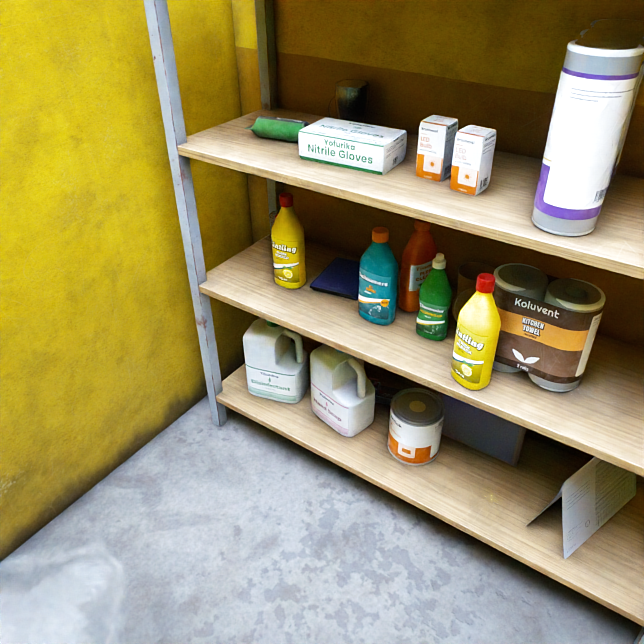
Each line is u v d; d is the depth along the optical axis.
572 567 1.389
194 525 1.650
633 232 1.027
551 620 1.425
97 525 1.651
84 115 1.350
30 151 1.271
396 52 1.411
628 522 1.489
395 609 1.449
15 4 1.152
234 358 2.157
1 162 1.227
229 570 1.537
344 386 1.693
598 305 1.155
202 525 1.650
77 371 1.569
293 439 1.743
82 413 1.630
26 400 1.464
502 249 1.498
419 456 1.625
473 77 1.335
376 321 1.478
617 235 1.018
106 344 1.624
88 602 1.467
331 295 1.600
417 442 1.594
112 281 1.572
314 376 1.719
